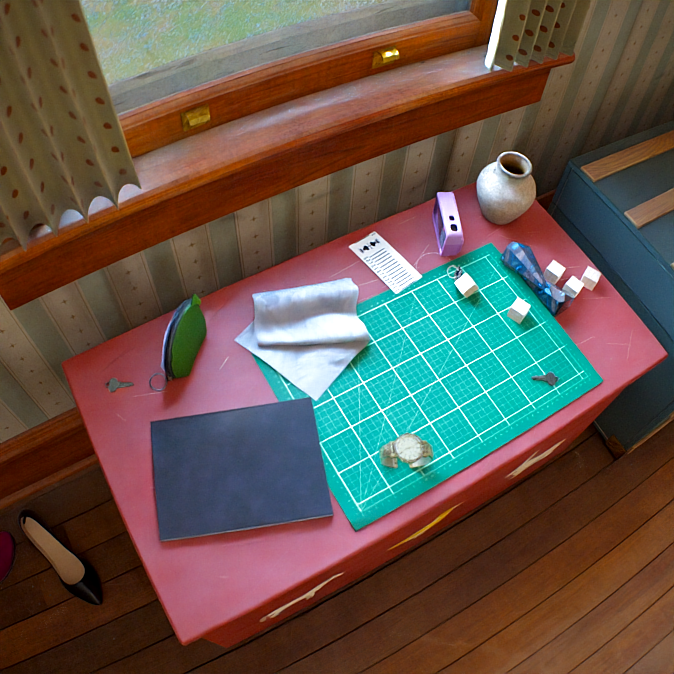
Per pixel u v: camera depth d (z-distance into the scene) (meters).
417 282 0.998
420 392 0.904
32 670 1.138
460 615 1.234
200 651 1.185
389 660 1.187
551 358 0.937
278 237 1.129
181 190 0.843
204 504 0.806
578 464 1.402
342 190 1.113
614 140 1.493
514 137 1.252
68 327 1.017
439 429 0.876
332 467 0.846
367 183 1.133
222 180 0.912
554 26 0.919
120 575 1.260
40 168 0.690
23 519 1.188
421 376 0.916
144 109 0.813
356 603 1.245
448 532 1.322
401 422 0.880
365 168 1.094
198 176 0.842
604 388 0.917
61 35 0.566
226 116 0.884
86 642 1.178
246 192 0.960
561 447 1.267
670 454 1.416
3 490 1.281
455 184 1.288
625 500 1.359
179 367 0.868
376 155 1.048
